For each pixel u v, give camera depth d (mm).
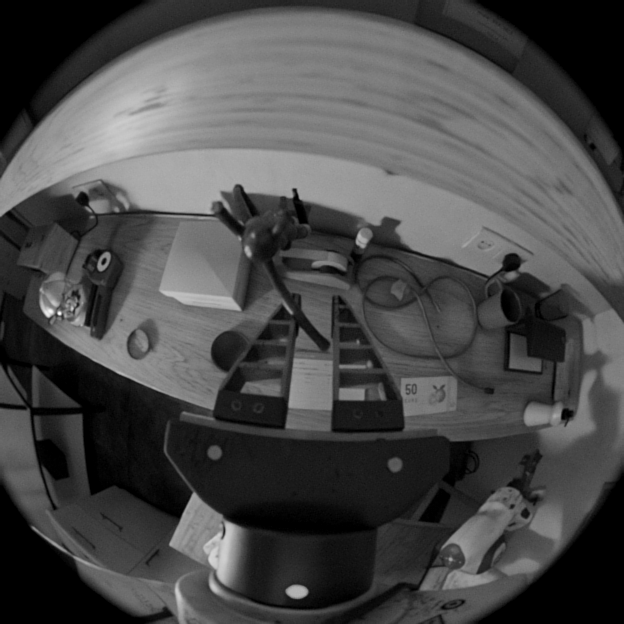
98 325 415
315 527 58
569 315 515
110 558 275
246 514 60
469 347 473
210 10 66
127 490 1025
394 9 64
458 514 900
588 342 464
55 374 1172
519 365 454
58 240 399
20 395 478
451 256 500
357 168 334
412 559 355
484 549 156
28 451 329
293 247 470
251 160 350
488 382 454
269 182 402
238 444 79
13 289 1020
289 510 62
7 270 766
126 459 1098
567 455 385
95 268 437
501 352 473
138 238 505
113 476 1039
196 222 406
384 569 348
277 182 399
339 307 134
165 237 506
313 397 436
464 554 163
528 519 160
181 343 450
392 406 92
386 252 517
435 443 76
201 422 91
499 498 238
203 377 436
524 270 438
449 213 371
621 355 234
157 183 413
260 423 90
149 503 1024
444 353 468
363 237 413
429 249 501
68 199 426
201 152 331
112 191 427
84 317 434
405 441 78
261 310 474
